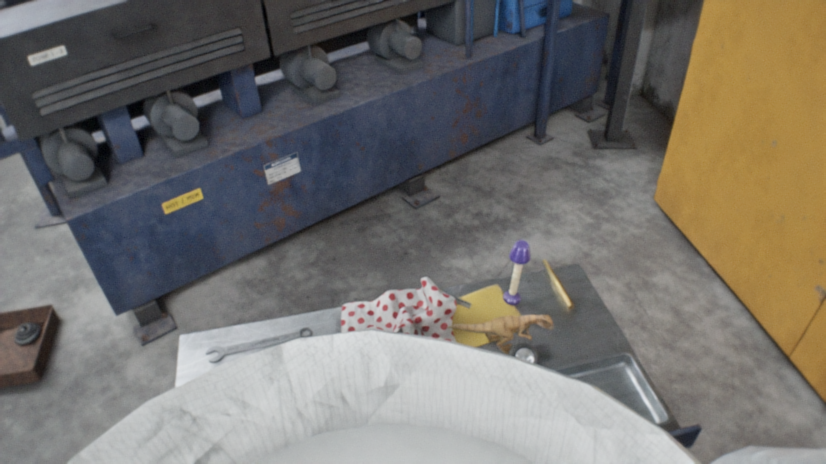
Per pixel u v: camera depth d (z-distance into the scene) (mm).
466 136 3121
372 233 2857
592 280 2555
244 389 284
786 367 2140
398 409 325
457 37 3008
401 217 2946
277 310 2481
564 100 3521
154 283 2358
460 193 3087
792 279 2032
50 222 2996
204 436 282
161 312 2440
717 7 2181
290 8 2313
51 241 2890
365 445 324
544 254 2697
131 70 2052
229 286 2602
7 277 2685
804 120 1861
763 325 2222
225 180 2332
